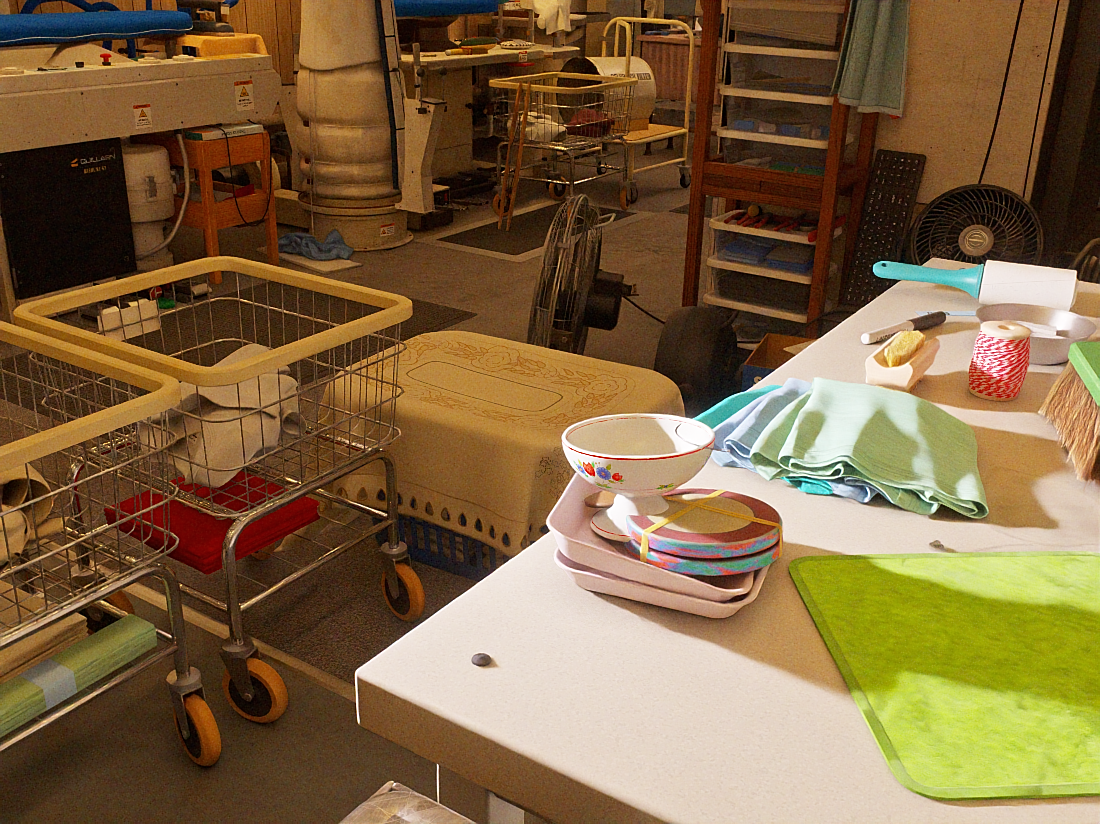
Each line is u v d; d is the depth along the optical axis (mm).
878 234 3084
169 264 4330
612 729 586
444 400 2310
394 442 2271
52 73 3681
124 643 1694
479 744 587
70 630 1736
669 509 725
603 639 663
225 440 1896
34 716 1582
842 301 3141
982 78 2898
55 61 3918
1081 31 2905
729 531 688
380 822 493
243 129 4327
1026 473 894
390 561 2184
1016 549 778
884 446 868
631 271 4726
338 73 4630
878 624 681
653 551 687
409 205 4847
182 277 2167
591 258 3001
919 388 1065
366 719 636
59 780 1785
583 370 2481
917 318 1225
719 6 2944
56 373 3431
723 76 3357
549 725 588
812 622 685
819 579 729
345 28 4577
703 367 2866
